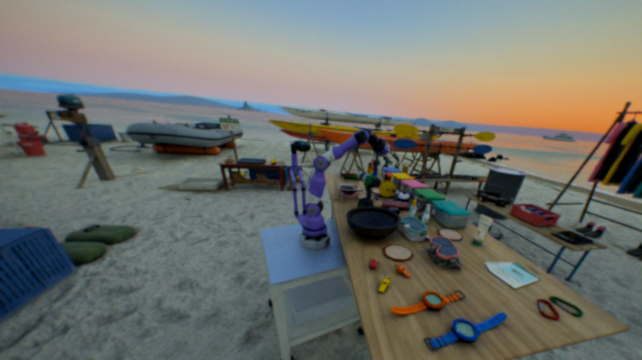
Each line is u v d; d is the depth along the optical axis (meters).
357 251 0.849
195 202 2.832
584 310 0.657
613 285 1.932
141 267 1.645
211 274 1.638
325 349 1.182
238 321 1.294
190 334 1.196
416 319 0.575
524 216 2.042
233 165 3.190
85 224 2.129
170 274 1.603
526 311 0.633
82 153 4.724
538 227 1.943
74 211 2.348
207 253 1.869
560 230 1.910
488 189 3.135
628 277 2.068
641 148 2.497
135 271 1.601
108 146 5.632
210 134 5.187
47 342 1.096
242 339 1.194
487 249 0.949
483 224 0.940
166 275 1.590
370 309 0.592
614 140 2.572
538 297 0.693
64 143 5.520
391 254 0.839
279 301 0.856
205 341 1.167
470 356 0.493
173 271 1.634
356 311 1.180
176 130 4.481
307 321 1.093
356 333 1.286
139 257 1.748
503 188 2.974
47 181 3.073
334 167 5.572
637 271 2.180
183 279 1.568
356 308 1.199
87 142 3.092
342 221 1.087
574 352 1.290
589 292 1.815
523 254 2.302
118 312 1.283
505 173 2.911
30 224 2.050
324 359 1.132
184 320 1.271
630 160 2.547
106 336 1.148
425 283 0.709
